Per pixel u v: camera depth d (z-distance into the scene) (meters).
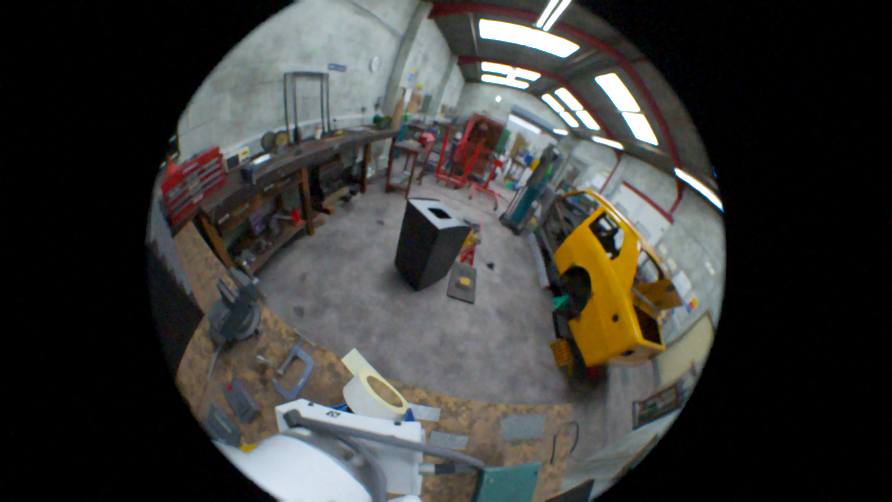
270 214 1.492
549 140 12.001
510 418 0.390
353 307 1.406
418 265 1.509
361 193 2.632
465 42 2.942
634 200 3.621
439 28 2.073
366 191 2.711
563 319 1.992
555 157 2.157
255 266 1.062
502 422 0.378
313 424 0.057
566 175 13.161
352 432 0.057
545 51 2.205
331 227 1.952
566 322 1.962
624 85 1.296
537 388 1.265
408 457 0.068
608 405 1.082
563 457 0.255
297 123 1.195
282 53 0.468
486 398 1.146
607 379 1.387
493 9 0.946
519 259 2.619
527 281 2.313
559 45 1.607
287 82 0.802
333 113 1.740
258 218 1.207
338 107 1.749
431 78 3.771
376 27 1.043
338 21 0.576
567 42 1.303
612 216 1.392
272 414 0.212
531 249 2.964
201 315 0.231
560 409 0.417
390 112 2.820
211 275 0.343
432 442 0.309
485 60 3.761
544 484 0.176
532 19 0.875
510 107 8.105
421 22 1.360
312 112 1.403
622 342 0.823
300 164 1.128
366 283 1.609
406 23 1.330
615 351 0.851
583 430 0.880
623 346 0.797
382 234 2.125
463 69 5.690
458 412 0.389
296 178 1.199
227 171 0.673
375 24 0.977
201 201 0.445
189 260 0.290
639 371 1.510
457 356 1.370
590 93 2.997
